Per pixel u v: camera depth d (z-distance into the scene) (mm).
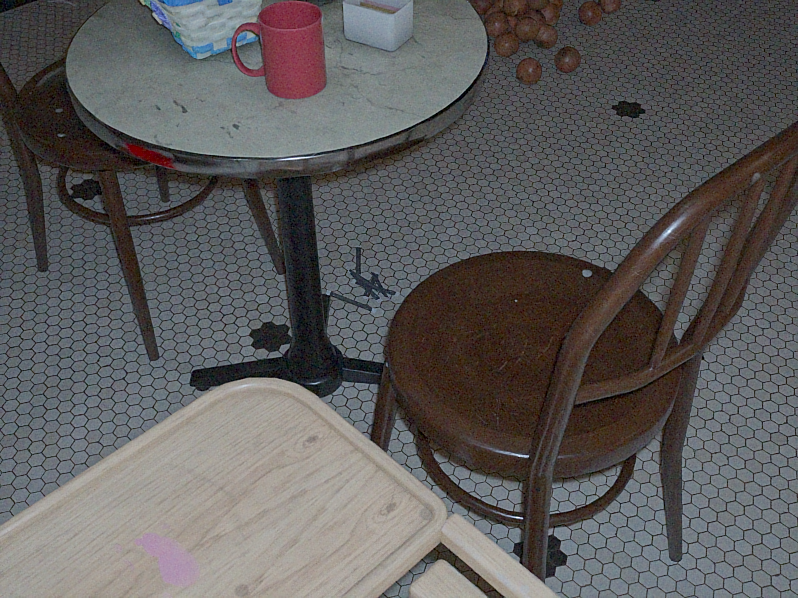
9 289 2076
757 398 1831
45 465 1726
